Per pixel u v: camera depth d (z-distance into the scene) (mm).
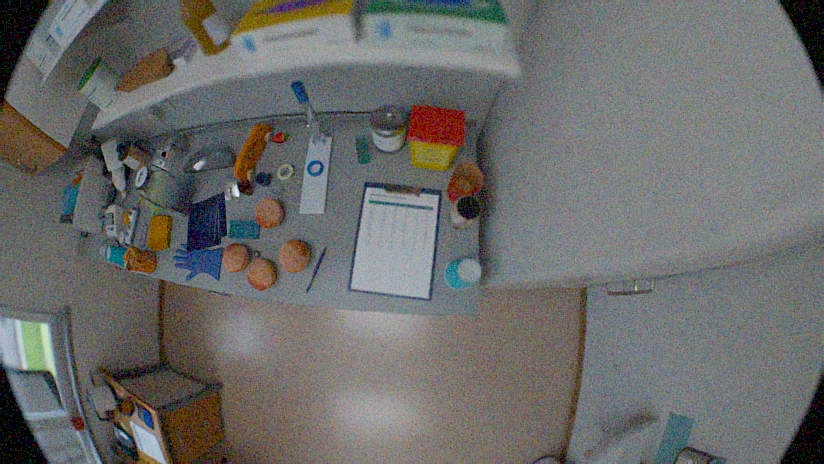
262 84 652
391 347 1525
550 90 391
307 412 1399
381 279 724
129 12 211
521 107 526
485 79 650
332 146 810
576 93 315
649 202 198
